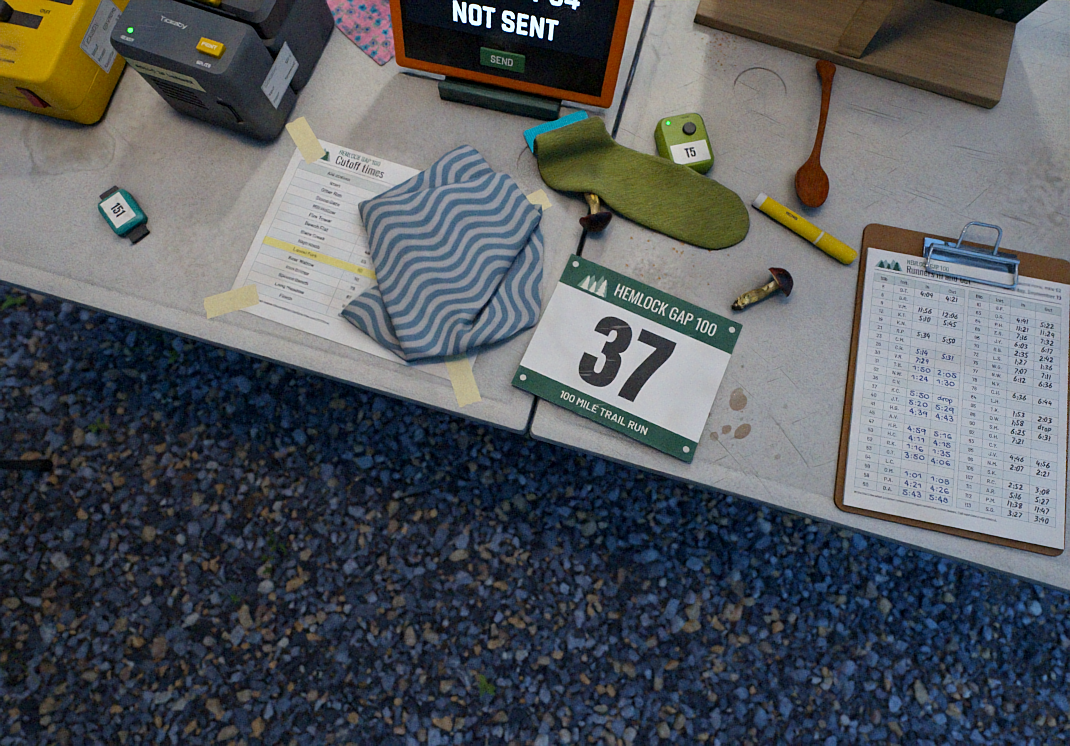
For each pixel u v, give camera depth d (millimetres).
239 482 1288
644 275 598
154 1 541
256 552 1253
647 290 592
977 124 631
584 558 1250
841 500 549
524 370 571
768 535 1263
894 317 581
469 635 1226
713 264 600
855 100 637
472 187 584
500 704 1198
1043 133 628
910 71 628
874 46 634
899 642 1218
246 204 614
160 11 539
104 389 1323
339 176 619
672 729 1191
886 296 585
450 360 579
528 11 556
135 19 538
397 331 563
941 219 609
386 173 620
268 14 547
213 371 1334
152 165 624
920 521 545
